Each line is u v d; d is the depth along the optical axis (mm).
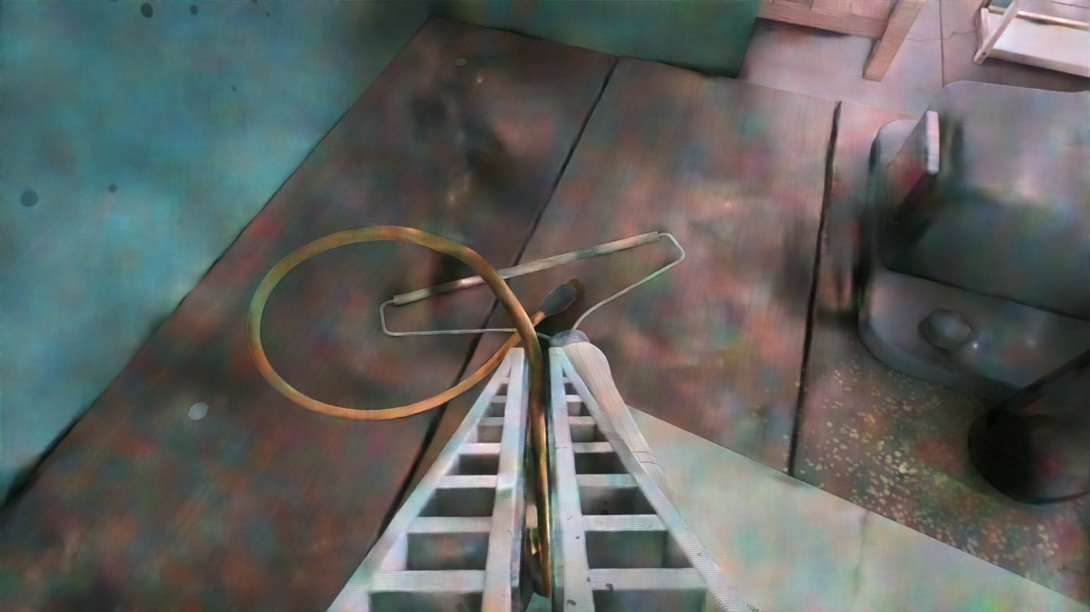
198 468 236
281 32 299
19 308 216
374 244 303
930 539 221
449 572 70
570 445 102
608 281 290
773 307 281
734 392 256
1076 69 1748
